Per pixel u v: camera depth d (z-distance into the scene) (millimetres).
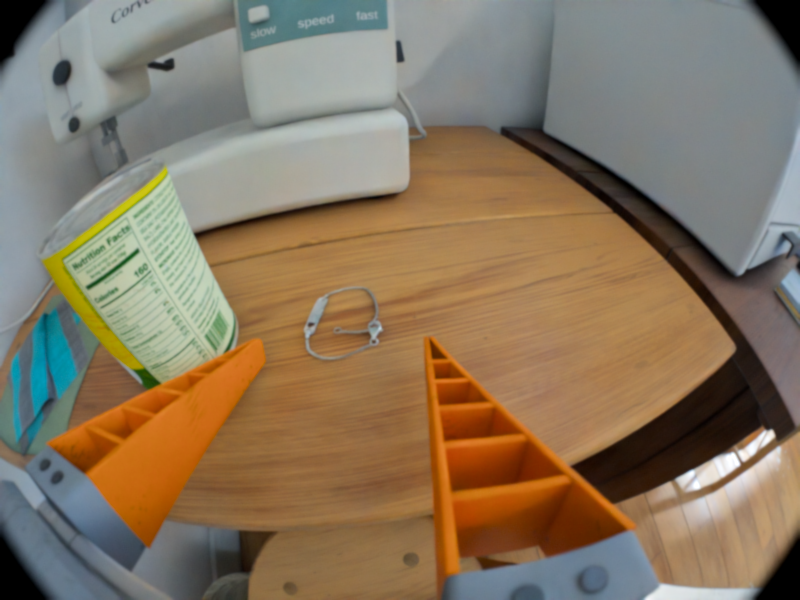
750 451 508
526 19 337
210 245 228
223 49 299
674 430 230
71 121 124
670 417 239
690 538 408
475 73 414
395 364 142
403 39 358
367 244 212
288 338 155
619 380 125
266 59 163
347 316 165
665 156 223
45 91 82
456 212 241
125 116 304
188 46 272
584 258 196
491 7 322
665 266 190
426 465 107
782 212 114
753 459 350
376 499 98
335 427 120
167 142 374
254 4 126
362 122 201
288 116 203
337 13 149
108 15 76
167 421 64
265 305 173
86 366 133
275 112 197
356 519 93
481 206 249
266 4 129
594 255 199
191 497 91
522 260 195
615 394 120
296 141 198
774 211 108
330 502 97
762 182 107
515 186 281
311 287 183
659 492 571
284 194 226
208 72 318
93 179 332
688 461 194
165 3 100
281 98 190
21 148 131
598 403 118
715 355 123
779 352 108
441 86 426
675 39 130
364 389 133
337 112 213
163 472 56
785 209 112
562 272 186
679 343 135
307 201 236
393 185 241
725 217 165
